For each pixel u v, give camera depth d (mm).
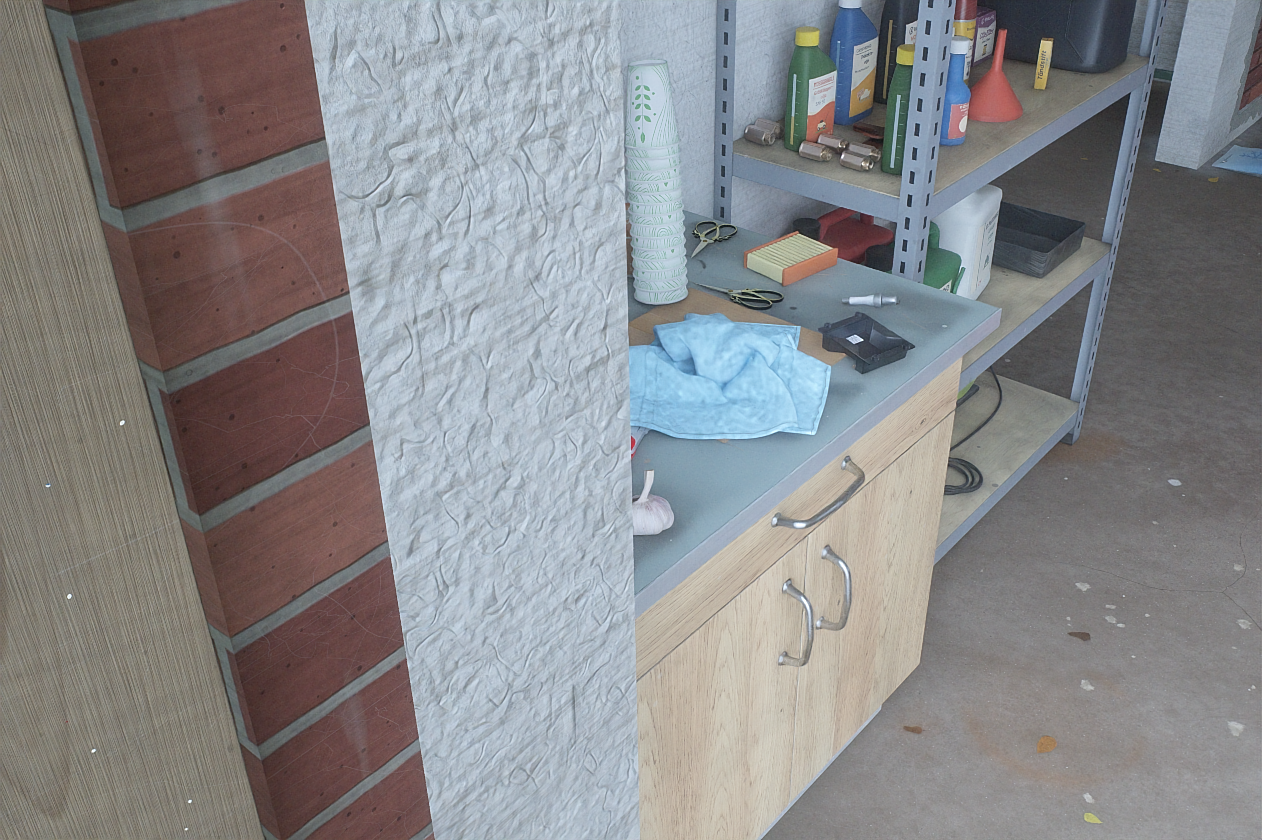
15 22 405
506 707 819
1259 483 2872
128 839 572
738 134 2213
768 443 1522
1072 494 2851
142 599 525
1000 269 2674
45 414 465
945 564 2651
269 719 654
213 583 597
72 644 512
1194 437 3035
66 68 473
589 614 859
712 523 1390
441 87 598
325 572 649
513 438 730
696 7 2003
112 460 490
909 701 2320
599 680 899
